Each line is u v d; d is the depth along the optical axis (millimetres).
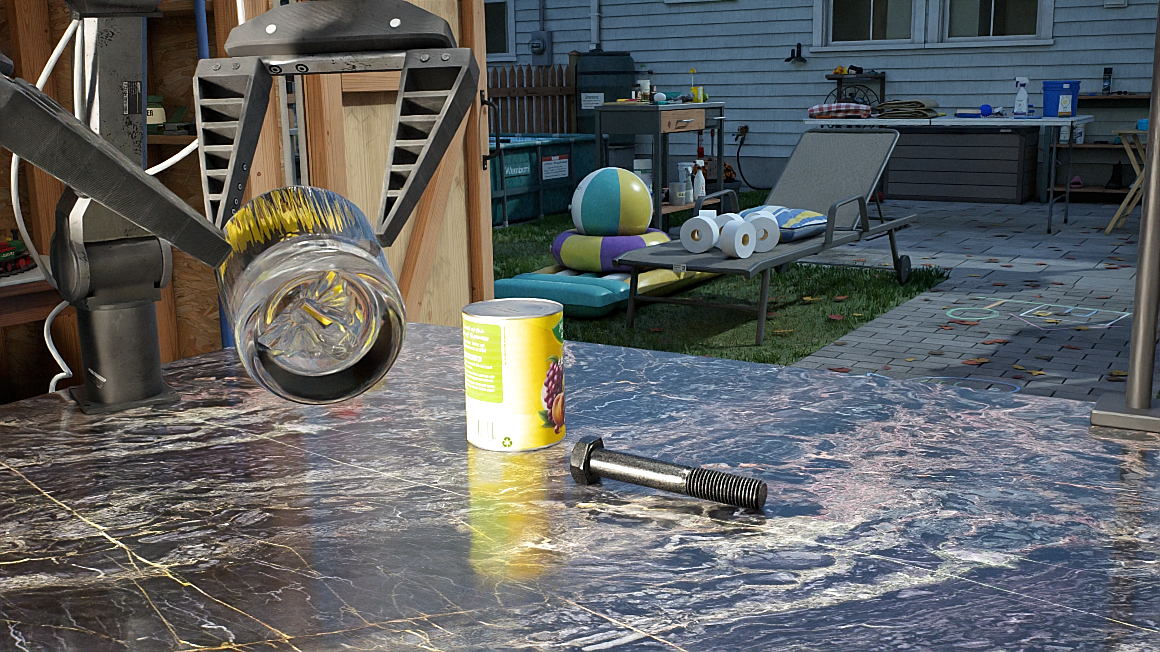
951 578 627
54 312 1021
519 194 8598
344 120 2723
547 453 851
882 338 4623
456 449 864
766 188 10872
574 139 9114
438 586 629
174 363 1152
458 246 3397
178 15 2601
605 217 5477
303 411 973
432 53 608
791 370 1081
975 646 552
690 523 712
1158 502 733
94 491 787
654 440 878
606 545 680
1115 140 9099
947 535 686
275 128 2537
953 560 651
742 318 5072
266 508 750
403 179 588
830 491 763
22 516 743
